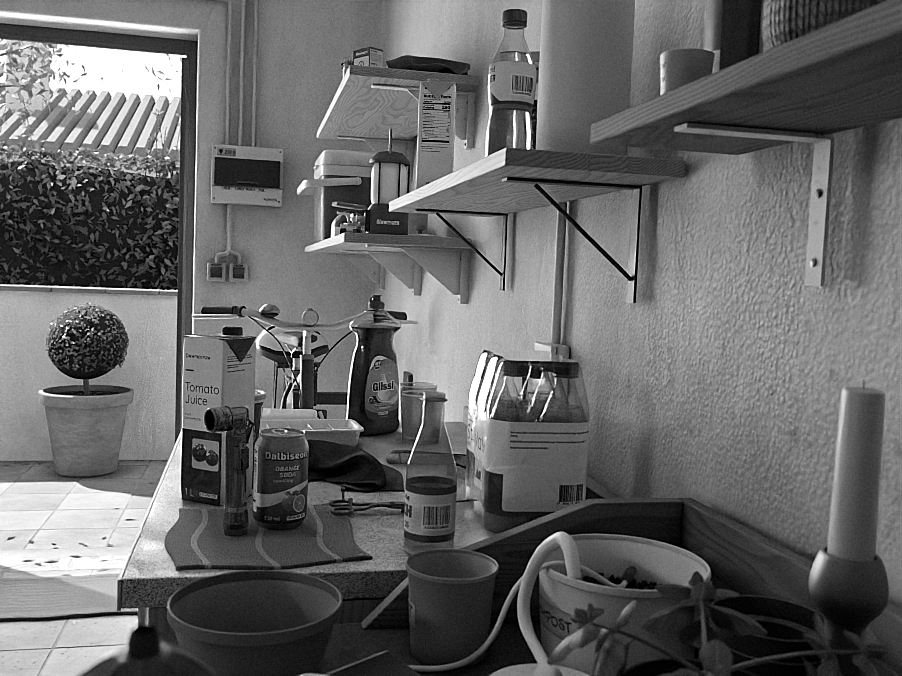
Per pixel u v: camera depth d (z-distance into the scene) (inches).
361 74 74.28
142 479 193.14
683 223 40.46
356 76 74.65
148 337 210.16
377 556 38.37
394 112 90.76
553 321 55.34
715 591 23.06
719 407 37.17
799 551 31.54
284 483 40.84
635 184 43.45
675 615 24.18
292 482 41.01
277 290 138.45
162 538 39.68
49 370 206.18
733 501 35.91
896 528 26.87
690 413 39.50
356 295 141.16
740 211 35.87
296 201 137.98
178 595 30.40
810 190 31.40
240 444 39.70
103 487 184.94
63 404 187.35
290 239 138.24
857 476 22.52
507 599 30.68
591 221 51.51
